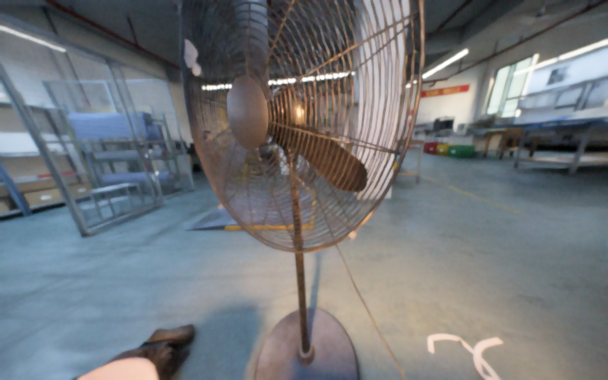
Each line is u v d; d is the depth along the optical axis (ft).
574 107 20.649
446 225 6.968
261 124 1.427
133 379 1.298
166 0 9.881
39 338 4.120
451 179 12.735
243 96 1.444
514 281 4.512
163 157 11.880
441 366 3.002
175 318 4.060
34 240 8.399
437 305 3.935
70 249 7.368
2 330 4.448
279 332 3.423
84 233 8.196
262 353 3.155
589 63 19.907
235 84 1.471
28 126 7.123
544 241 5.914
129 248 6.997
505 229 6.578
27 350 3.933
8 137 12.014
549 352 3.242
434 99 31.142
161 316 4.149
